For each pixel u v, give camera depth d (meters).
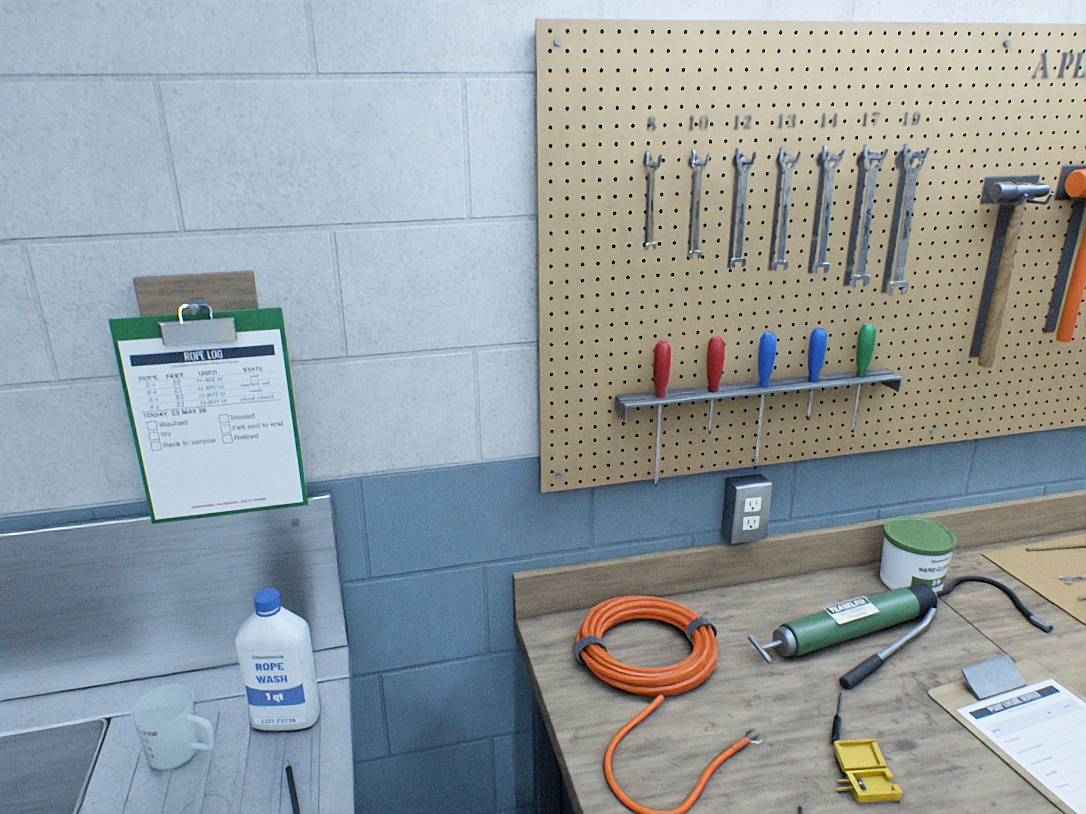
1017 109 1.326
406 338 1.246
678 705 1.260
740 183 1.225
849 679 1.283
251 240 1.139
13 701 1.282
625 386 1.339
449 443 1.329
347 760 1.167
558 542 1.454
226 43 1.044
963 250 1.402
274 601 1.153
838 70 1.228
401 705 1.503
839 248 1.341
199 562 1.276
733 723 1.223
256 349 1.155
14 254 1.074
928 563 1.480
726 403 1.400
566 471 1.372
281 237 1.147
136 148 1.063
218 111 1.070
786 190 1.246
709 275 1.302
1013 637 1.407
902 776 1.127
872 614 1.393
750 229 1.290
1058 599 1.502
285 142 1.103
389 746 1.532
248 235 1.136
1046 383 1.560
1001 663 1.304
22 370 1.129
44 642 1.263
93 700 1.282
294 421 1.206
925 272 1.400
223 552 1.280
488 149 1.172
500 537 1.420
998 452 1.633
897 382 1.417
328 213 1.151
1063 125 1.359
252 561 1.298
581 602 1.489
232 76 1.059
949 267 1.408
